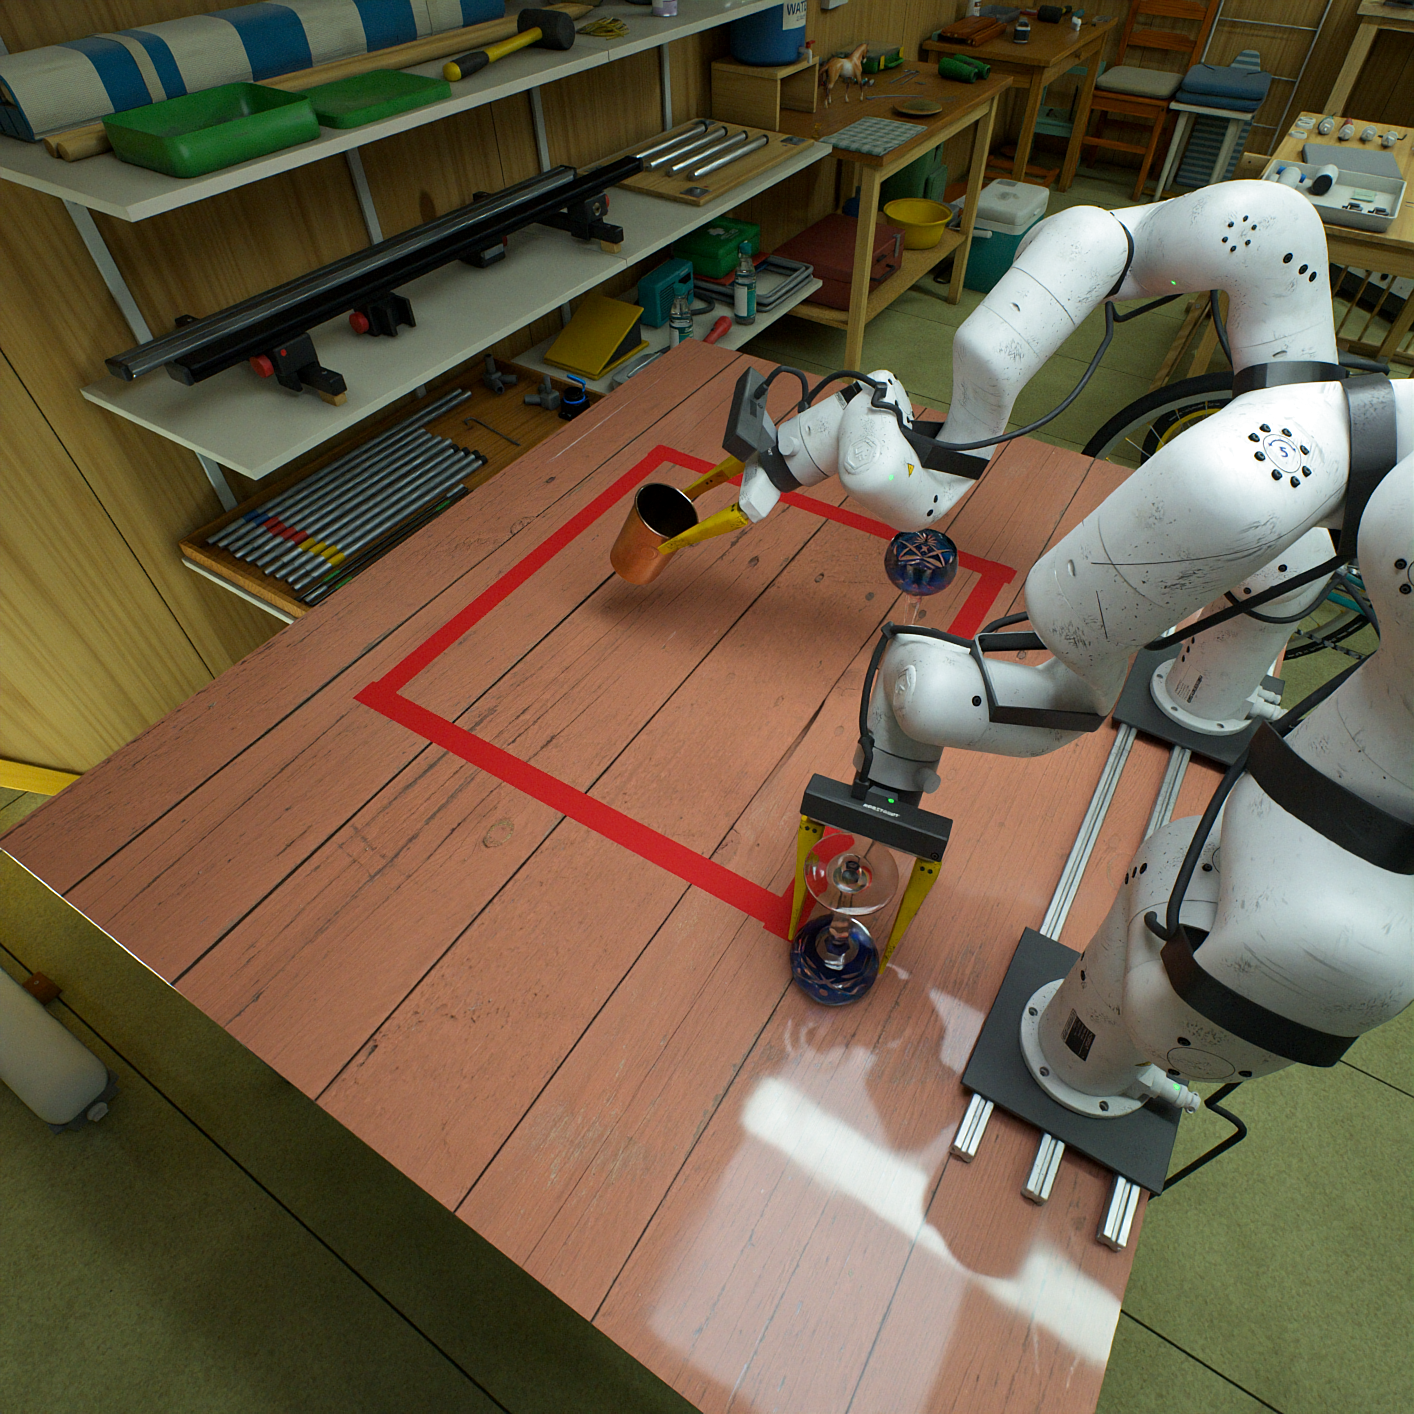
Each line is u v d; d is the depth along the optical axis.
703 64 2.614
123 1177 1.433
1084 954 0.692
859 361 3.018
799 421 0.919
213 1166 1.445
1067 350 3.409
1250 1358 1.281
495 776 1.022
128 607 1.779
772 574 1.271
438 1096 0.781
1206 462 0.430
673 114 2.589
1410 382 0.445
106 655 1.779
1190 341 3.294
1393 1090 1.539
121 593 1.755
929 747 0.741
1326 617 2.376
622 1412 1.235
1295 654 1.891
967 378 0.842
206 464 1.786
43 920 1.743
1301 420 0.447
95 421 1.590
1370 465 0.454
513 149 2.144
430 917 0.900
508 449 2.086
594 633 1.186
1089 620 0.513
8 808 1.924
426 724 1.075
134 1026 1.601
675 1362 0.653
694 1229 0.713
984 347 0.792
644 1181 0.736
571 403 2.148
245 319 1.569
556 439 1.512
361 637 1.178
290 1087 1.531
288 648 1.163
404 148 1.896
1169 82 4.275
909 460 0.840
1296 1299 1.330
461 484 1.967
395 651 1.161
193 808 0.989
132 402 1.503
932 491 0.885
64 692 1.736
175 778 1.017
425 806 0.993
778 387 1.637
